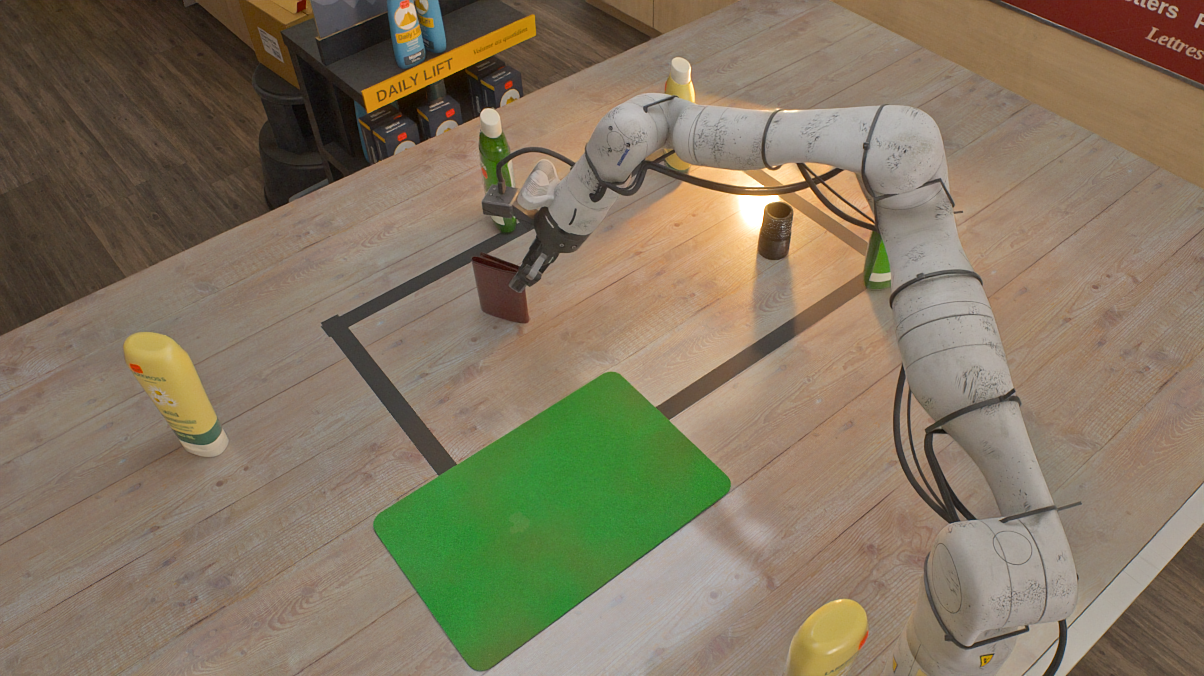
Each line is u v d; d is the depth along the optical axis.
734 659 1.030
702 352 1.345
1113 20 2.169
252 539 1.154
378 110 1.857
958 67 1.844
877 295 1.413
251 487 1.207
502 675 1.026
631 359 1.340
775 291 1.426
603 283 1.449
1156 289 1.403
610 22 3.519
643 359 1.339
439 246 1.521
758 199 1.578
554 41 3.435
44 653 1.056
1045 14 2.293
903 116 0.911
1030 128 1.696
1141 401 1.258
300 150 2.628
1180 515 1.137
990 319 0.847
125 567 1.131
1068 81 2.341
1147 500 1.151
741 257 1.480
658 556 1.122
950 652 0.810
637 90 1.819
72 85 3.344
